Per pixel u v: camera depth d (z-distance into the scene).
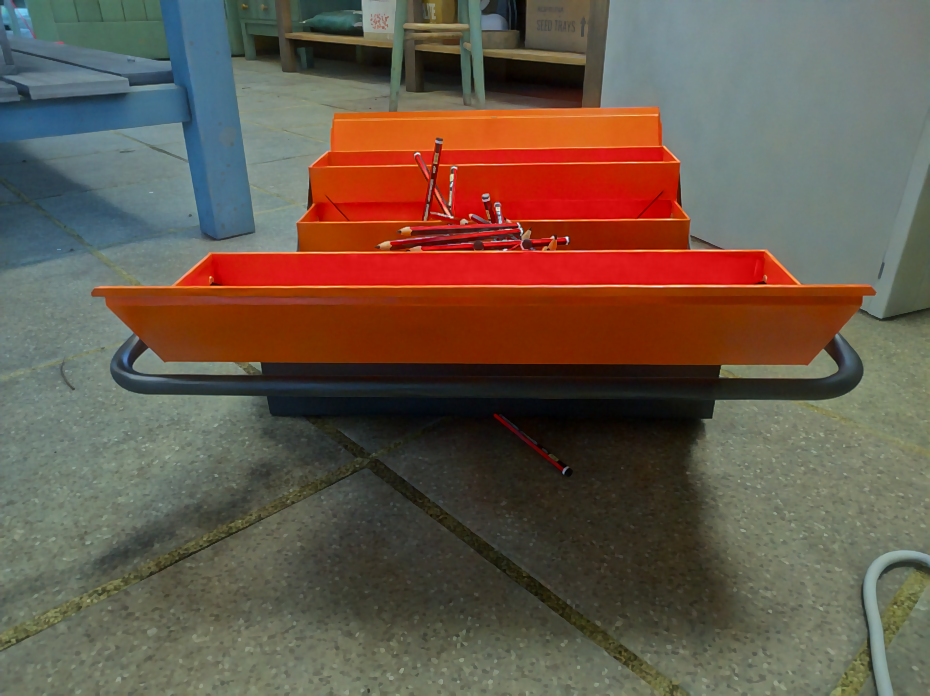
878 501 0.521
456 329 0.381
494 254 0.480
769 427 0.609
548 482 0.538
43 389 0.661
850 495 0.527
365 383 0.373
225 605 0.431
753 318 0.360
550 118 0.827
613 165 0.715
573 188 0.729
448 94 2.596
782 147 0.895
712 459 0.566
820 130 0.839
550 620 0.422
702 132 1.023
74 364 0.706
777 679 0.384
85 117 0.893
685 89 1.039
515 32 2.366
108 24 3.510
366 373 0.595
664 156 0.781
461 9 2.161
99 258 0.990
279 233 1.091
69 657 0.396
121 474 0.546
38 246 1.030
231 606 0.430
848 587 0.445
